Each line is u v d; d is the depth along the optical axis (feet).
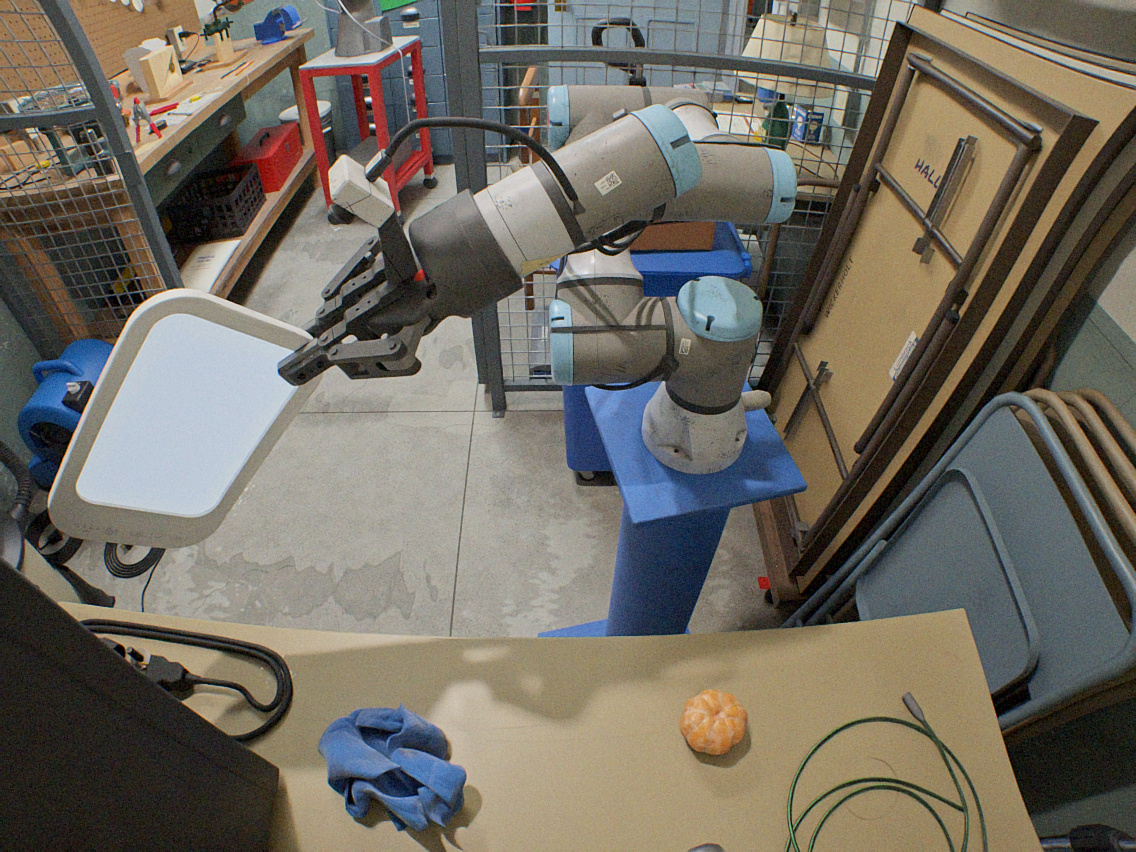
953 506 2.965
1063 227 2.372
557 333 2.017
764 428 2.577
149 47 6.761
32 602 0.759
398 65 9.439
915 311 3.484
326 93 10.804
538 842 1.534
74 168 4.804
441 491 6.032
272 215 8.569
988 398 3.116
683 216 1.548
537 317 7.386
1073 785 2.565
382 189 1.141
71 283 6.373
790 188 1.484
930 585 3.086
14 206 4.739
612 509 5.905
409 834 1.535
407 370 1.245
